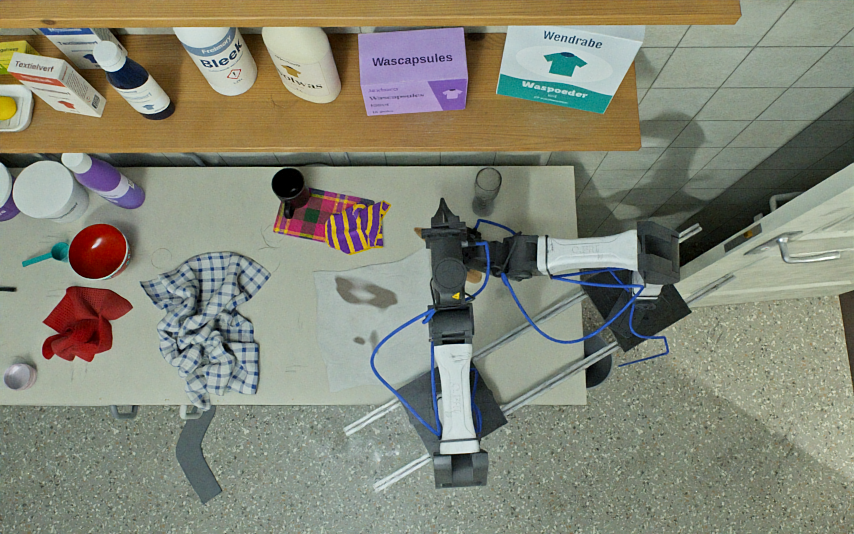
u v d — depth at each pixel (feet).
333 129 3.547
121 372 4.872
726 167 5.691
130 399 4.824
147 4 2.389
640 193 6.358
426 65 3.253
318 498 7.444
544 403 4.791
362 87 3.255
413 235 5.109
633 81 3.601
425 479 7.484
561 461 7.518
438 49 3.273
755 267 5.725
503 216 5.140
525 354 4.878
